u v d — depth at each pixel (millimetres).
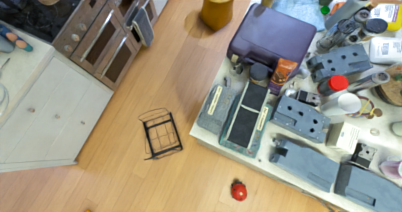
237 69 963
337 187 796
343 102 829
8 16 1114
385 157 830
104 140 1838
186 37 2073
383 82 765
